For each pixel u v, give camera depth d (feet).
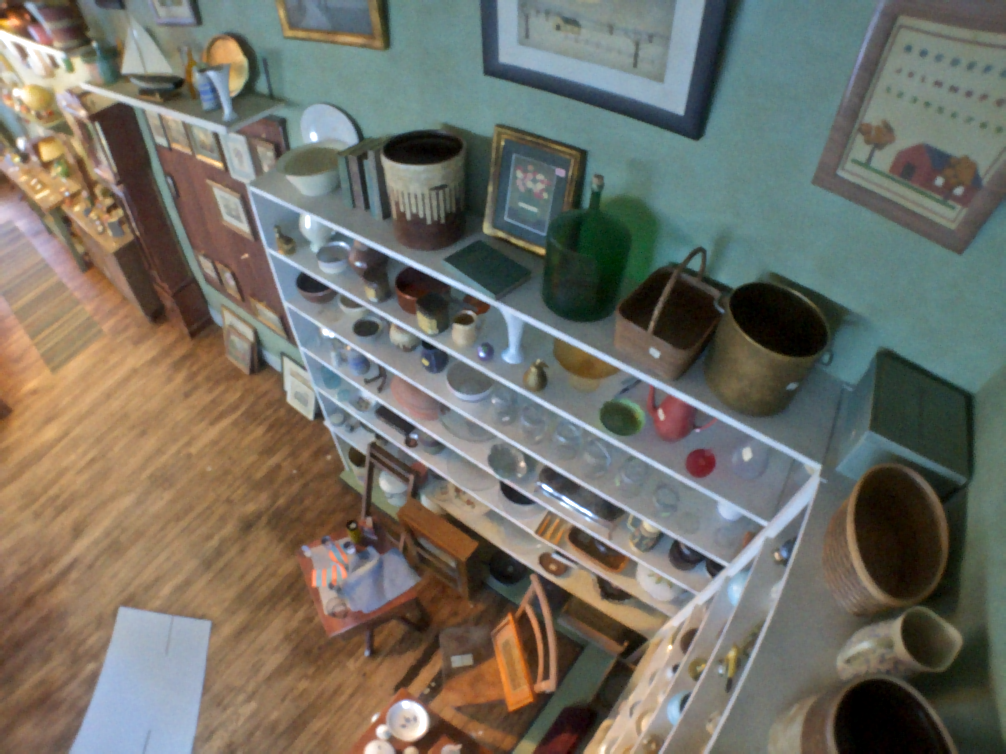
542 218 4.586
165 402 11.511
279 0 4.633
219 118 5.513
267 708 7.334
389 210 5.148
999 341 2.845
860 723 2.097
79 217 12.457
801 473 4.208
